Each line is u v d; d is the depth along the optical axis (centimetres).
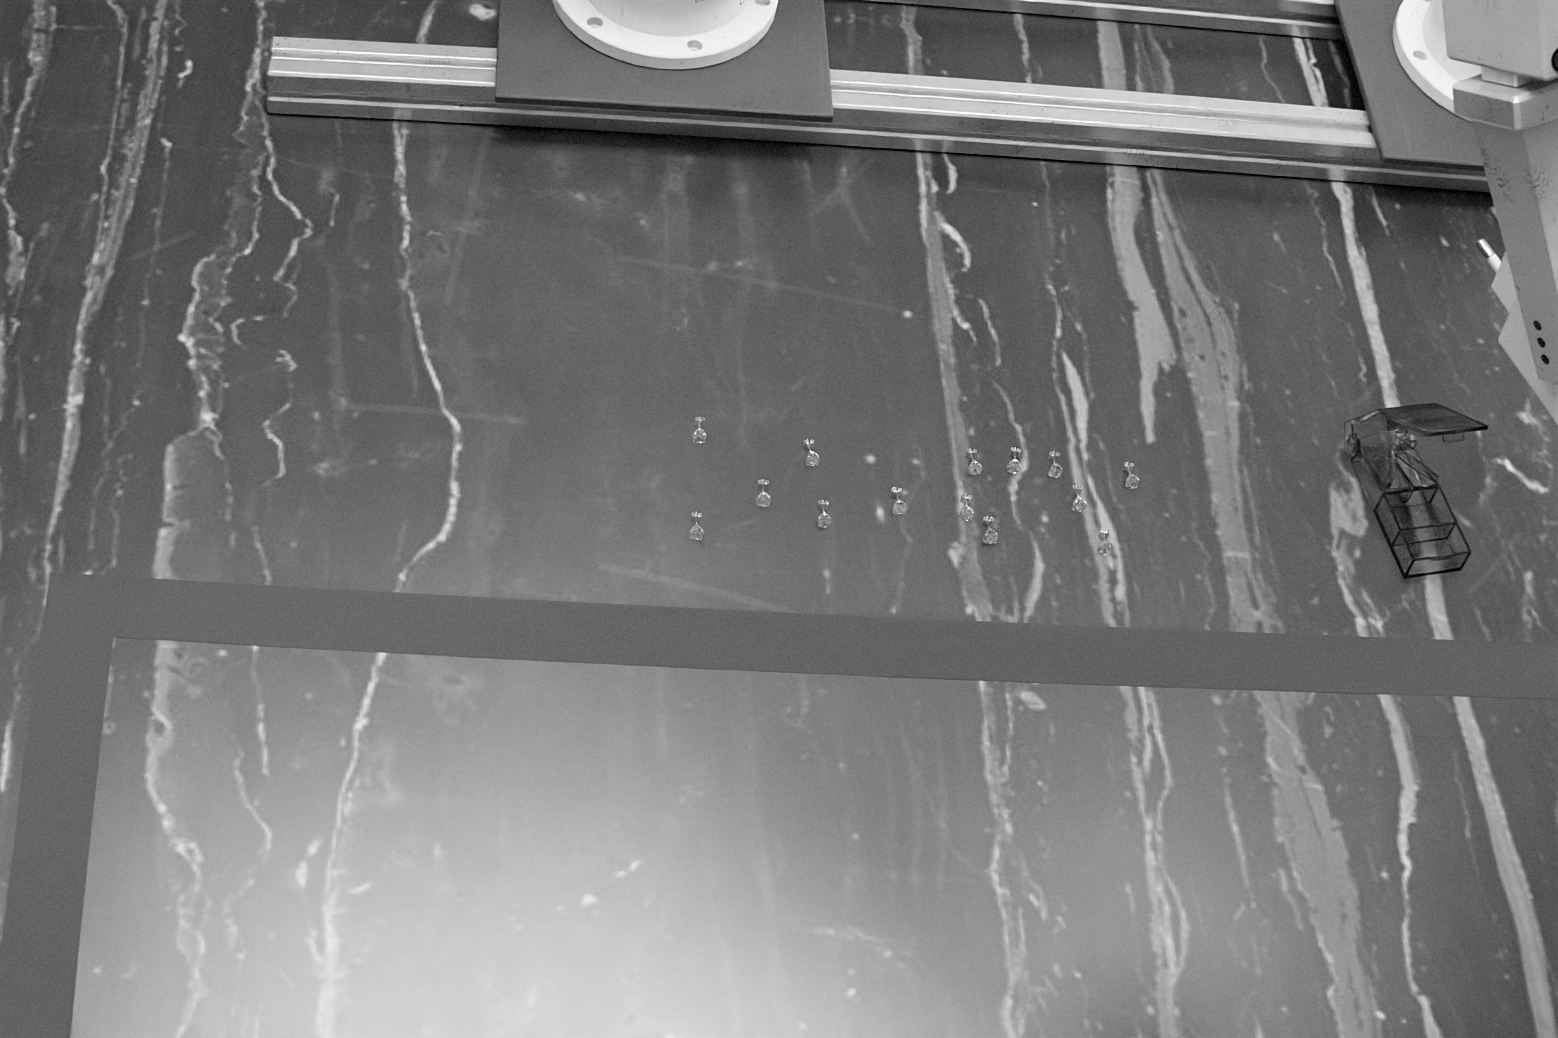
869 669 110.8
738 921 101.7
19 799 99.7
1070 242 130.0
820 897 103.1
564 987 98.6
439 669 107.3
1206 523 119.2
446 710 106.0
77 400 113.3
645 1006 98.6
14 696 102.8
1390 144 133.6
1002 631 113.3
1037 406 122.3
